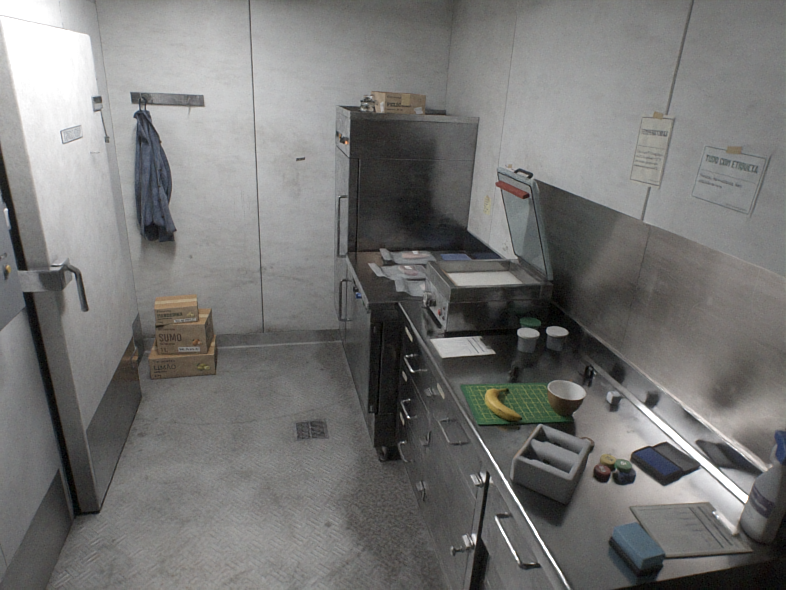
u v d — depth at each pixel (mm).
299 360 3680
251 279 3644
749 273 1314
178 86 3106
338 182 3314
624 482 1364
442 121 2897
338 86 3298
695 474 1407
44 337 1991
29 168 1770
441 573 2142
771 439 1270
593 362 1937
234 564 2129
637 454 1450
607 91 1834
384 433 2669
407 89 3395
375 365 2511
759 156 1274
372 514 2414
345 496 2509
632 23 1697
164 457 2692
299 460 2726
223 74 3134
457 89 3252
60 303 1980
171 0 2939
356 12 3163
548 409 1650
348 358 3442
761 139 1270
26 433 1887
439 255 3070
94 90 2470
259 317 3762
